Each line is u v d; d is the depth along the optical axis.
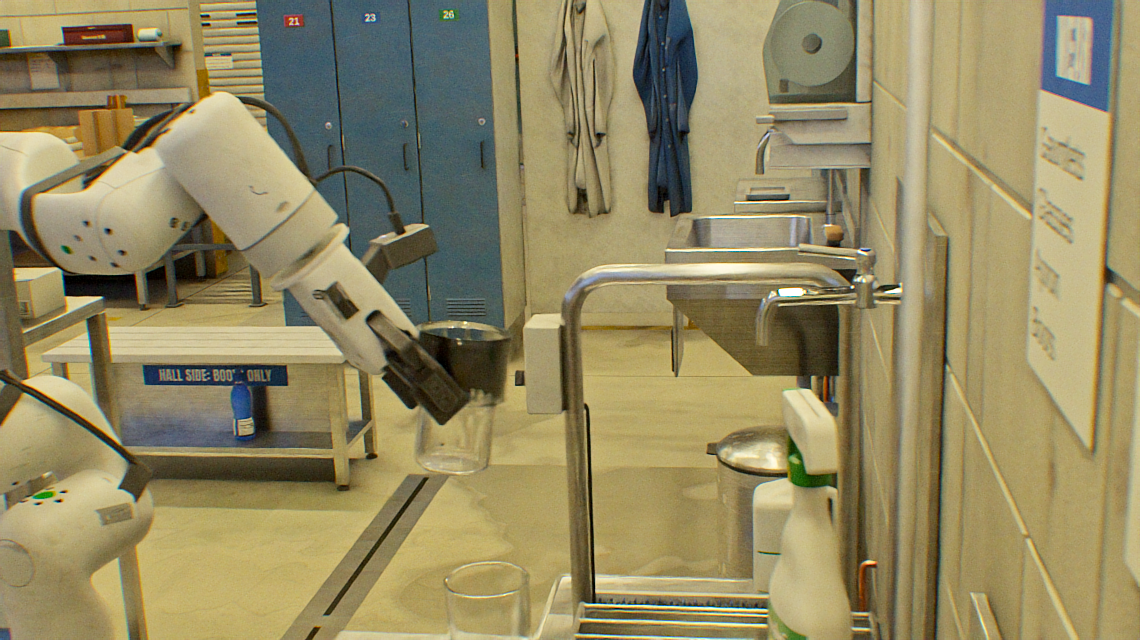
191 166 0.964
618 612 2.120
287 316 5.566
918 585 1.591
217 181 0.968
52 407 1.278
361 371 4.336
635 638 2.006
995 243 1.115
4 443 1.228
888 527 2.020
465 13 5.137
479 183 5.296
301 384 4.235
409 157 5.314
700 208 5.661
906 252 1.244
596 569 3.474
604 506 3.909
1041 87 0.902
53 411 1.283
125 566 2.775
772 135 2.850
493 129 5.234
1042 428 0.918
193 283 7.485
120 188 0.982
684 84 5.500
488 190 5.298
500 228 5.350
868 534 2.662
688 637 2.112
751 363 3.078
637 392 5.041
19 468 1.240
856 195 3.006
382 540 3.770
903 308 1.259
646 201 5.689
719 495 2.905
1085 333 0.775
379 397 5.112
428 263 5.412
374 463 4.363
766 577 2.633
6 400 1.244
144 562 3.633
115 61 7.363
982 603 1.129
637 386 5.120
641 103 5.589
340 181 5.384
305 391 4.239
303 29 5.252
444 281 5.421
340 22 5.222
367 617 3.250
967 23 1.274
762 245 3.439
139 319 6.628
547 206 5.762
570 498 2.213
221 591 3.430
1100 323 0.747
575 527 2.221
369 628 3.191
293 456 4.465
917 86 1.203
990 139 1.140
